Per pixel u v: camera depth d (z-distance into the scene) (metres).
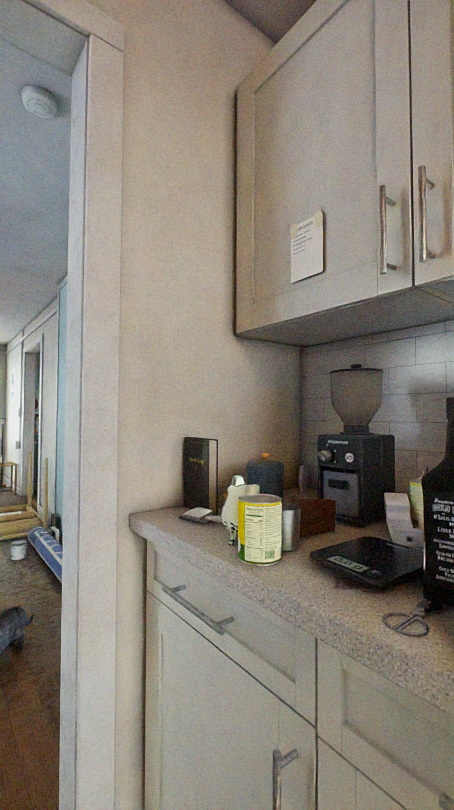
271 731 0.588
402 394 1.046
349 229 0.836
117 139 0.936
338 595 0.518
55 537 3.337
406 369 1.039
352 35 0.841
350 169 0.837
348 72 0.847
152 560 0.915
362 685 0.475
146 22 1.011
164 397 1.018
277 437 1.271
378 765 0.447
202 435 1.089
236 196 1.178
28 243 2.852
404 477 1.036
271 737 0.587
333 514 0.808
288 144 0.989
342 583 0.556
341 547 0.645
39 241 2.819
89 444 0.878
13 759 1.275
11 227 2.609
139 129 0.992
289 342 1.259
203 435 1.091
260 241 1.067
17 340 6.094
